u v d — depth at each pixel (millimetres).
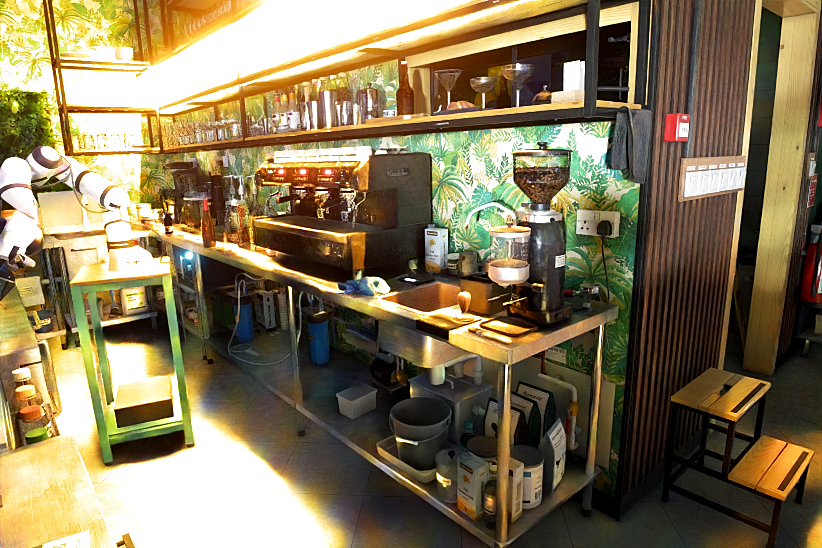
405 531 1935
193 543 1893
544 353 2059
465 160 2242
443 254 2326
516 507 1688
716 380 2060
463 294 1649
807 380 3039
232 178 4225
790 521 1889
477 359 2184
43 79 4326
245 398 3065
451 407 2094
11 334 1507
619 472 1910
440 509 1806
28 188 1997
